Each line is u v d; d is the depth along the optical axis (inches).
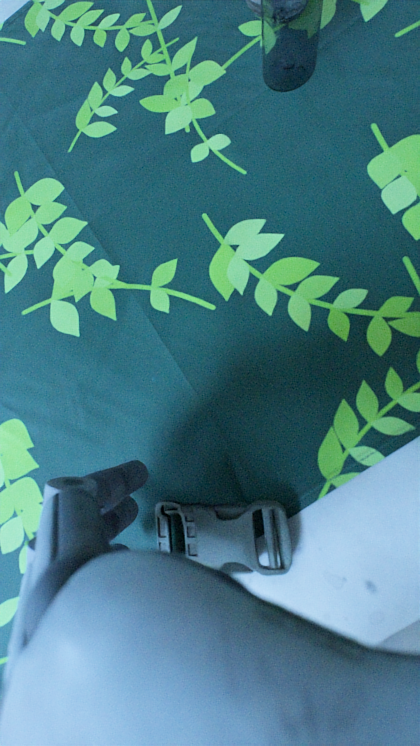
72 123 9.41
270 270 7.31
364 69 7.75
